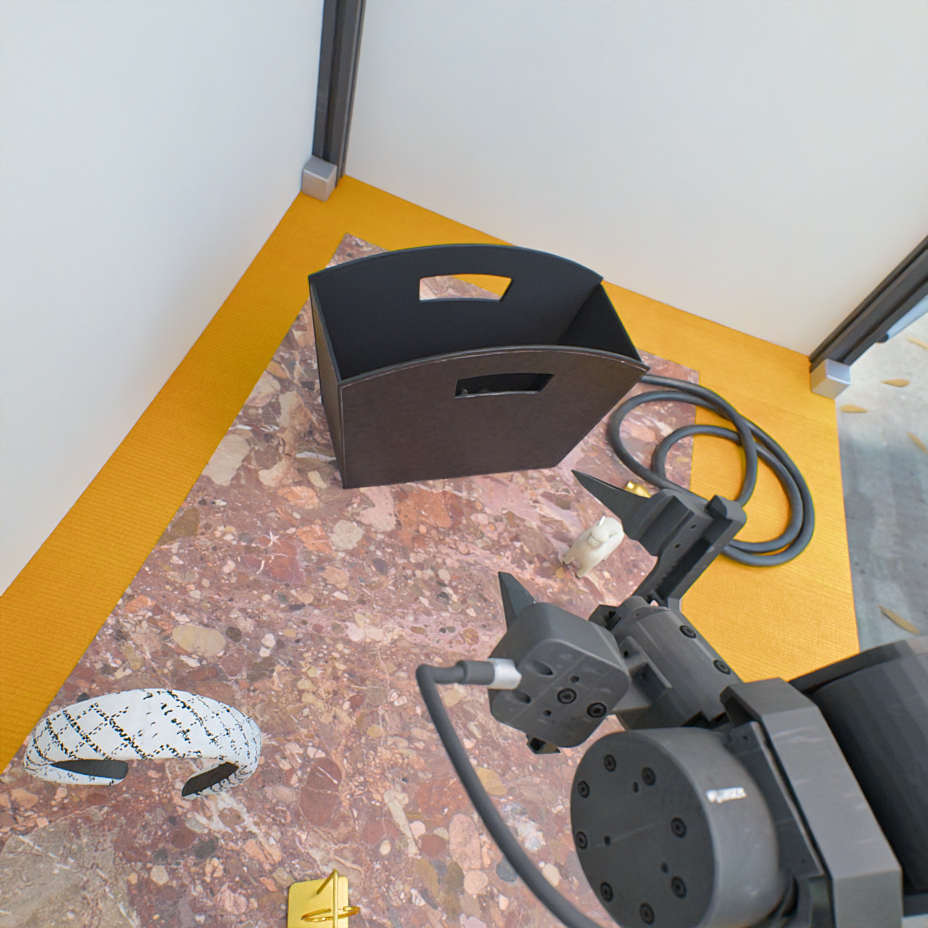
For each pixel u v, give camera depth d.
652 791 0.264
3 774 0.609
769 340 1.182
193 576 0.728
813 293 1.108
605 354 0.736
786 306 1.132
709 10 0.884
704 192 1.031
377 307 0.780
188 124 0.690
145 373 0.783
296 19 0.867
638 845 0.265
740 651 0.847
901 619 2.132
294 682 0.696
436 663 0.741
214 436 0.822
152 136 0.636
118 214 0.624
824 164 0.976
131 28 0.565
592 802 0.282
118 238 0.637
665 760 0.261
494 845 0.666
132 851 0.600
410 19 0.962
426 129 1.057
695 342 1.139
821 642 0.884
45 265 0.554
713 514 0.358
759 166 0.992
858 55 0.888
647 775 0.265
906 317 1.590
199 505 0.771
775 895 0.266
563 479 0.918
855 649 0.891
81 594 0.695
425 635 0.755
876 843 0.257
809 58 0.898
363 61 1.013
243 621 0.715
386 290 0.765
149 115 0.622
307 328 0.946
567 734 0.315
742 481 0.999
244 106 0.798
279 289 0.972
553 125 1.011
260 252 1.000
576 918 0.226
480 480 0.883
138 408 0.799
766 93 0.931
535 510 0.880
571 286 0.841
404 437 0.765
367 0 0.960
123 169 0.610
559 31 0.931
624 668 0.304
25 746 0.621
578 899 0.662
